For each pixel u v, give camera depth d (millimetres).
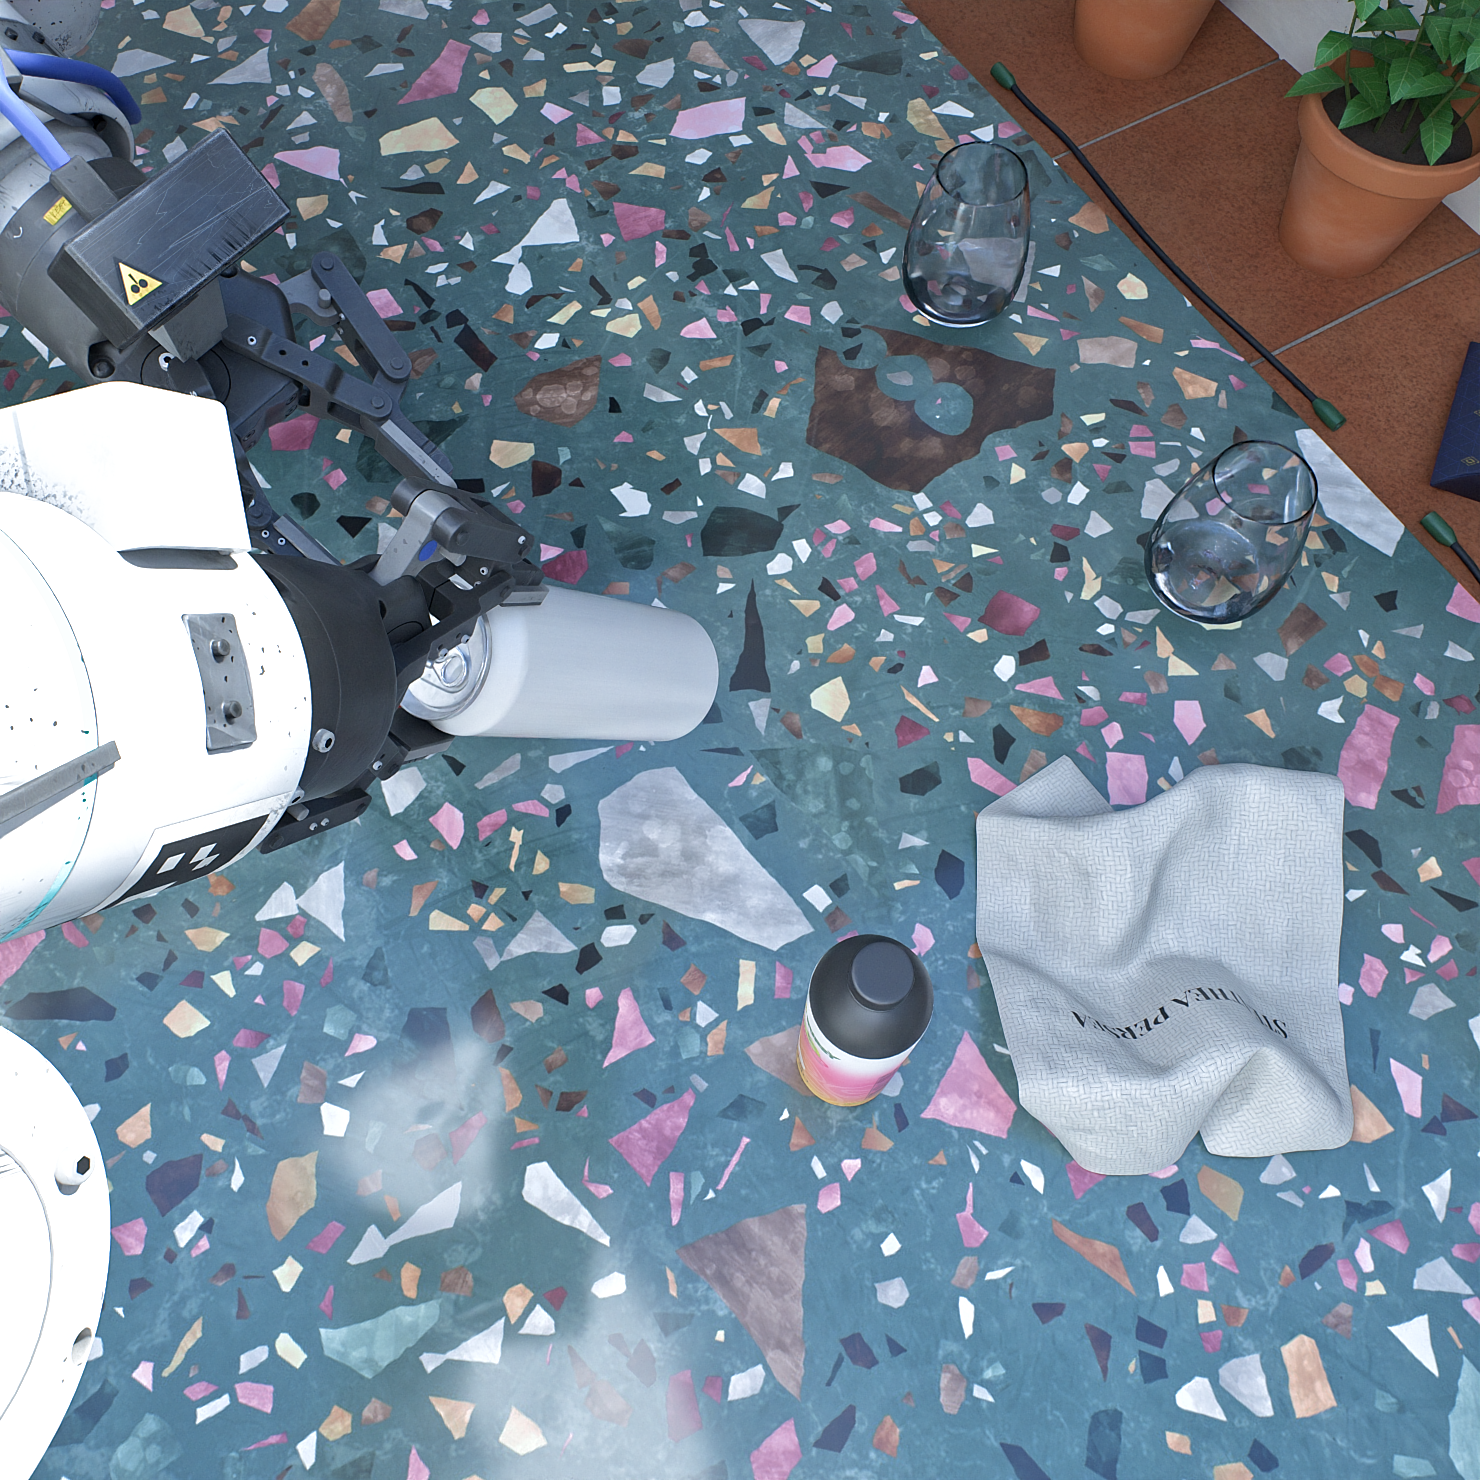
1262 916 671
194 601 266
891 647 765
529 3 1016
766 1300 612
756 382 851
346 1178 637
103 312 391
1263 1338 604
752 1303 611
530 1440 587
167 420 262
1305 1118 613
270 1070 659
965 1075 657
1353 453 968
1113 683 754
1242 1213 628
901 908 695
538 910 695
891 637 768
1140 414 839
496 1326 608
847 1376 598
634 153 944
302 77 981
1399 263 1051
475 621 411
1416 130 955
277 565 334
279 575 328
